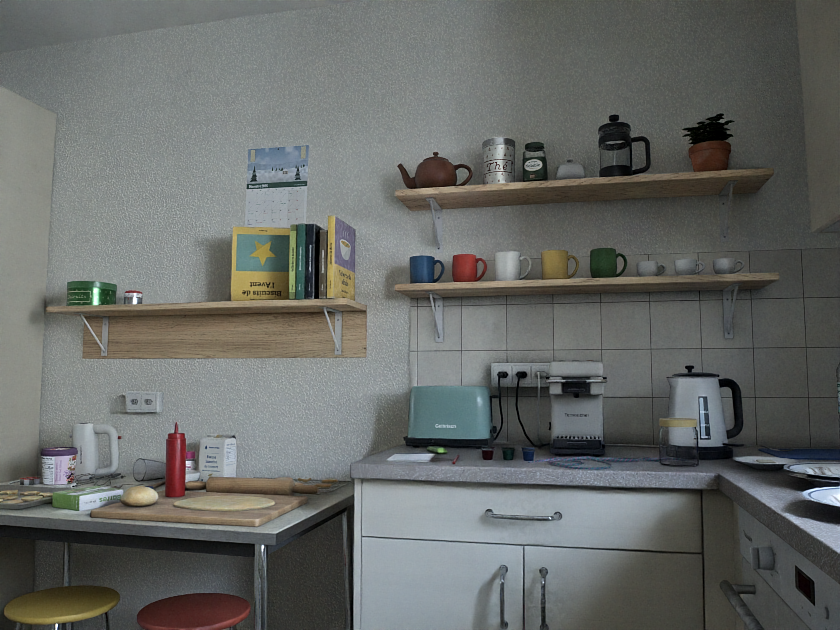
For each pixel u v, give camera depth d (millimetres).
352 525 2295
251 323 2437
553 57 2285
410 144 2372
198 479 2133
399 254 2345
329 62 2472
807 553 892
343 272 2241
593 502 1566
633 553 1536
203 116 2572
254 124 2519
